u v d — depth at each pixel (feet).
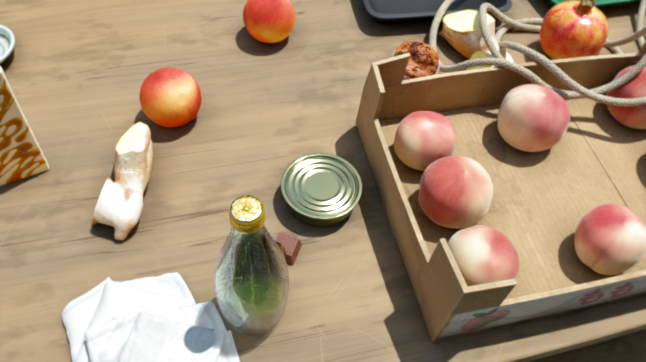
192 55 2.686
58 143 2.334
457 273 1.659
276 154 2.367
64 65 2.599
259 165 2.328
